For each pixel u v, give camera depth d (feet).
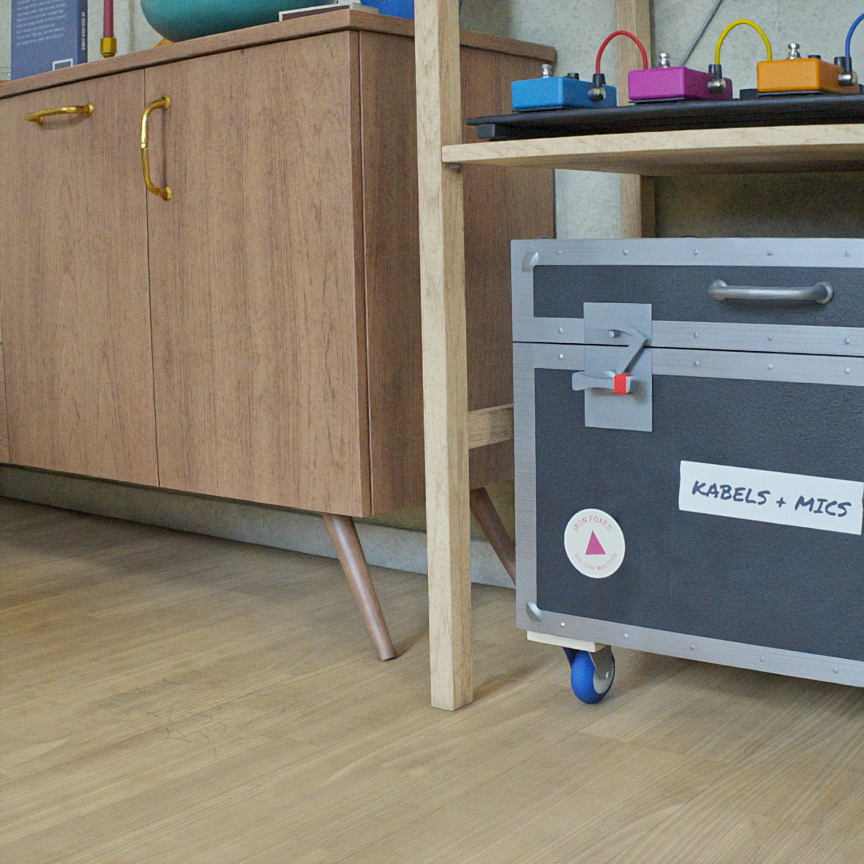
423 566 7.029
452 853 3.735
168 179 5.773
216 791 4.203
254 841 3.826
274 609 6.406
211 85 5.531
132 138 5.895
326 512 5.728
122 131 5.934
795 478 4.077
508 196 5.947
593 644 4.677
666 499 4.381
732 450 4.205
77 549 7.740
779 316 4.041
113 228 6.054
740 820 3.864
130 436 6.165
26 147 6.425
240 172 5.486
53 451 6.581
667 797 4.073
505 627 6.027
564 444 4.604
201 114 5.591
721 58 5.624
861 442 3.924
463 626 4.947
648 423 4.375
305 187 5.268
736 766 4.291
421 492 5.602
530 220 6.100
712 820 3.878
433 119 4.620
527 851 3.733
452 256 4.725
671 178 5.869
